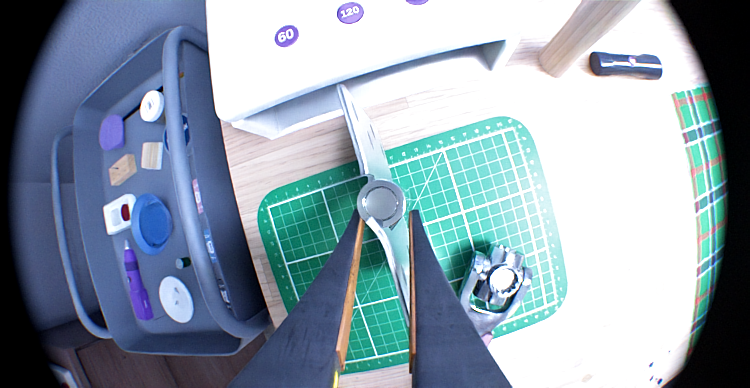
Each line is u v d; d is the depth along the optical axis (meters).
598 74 0.214
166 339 0.410
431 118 0.252
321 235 0.266
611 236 0.226
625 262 0.223
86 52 0.304
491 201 0.243
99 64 0.351
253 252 0.279
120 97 0.427
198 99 0.349
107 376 0.358
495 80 0.242
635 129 0.219
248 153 0.278
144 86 0.426
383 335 0.259
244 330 0.294
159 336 0.428
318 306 0.110
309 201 0.267
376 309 0.260
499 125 0.241
